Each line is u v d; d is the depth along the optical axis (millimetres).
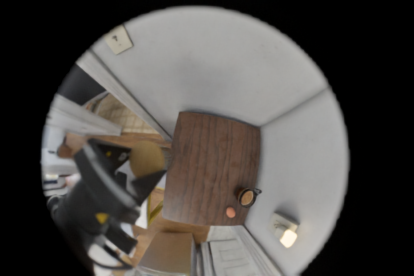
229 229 1143
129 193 69
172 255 632
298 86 75
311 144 110
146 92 285
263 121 351
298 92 93
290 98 138
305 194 114
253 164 385
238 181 382
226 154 387
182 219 377
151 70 170
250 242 258
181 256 623
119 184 68
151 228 1149
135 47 65
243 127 391
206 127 392
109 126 909
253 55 79
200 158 387
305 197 111
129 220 59
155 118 564
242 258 658
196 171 385
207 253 864
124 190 68
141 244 1129
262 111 284
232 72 160
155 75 196
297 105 140
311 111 84
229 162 386
